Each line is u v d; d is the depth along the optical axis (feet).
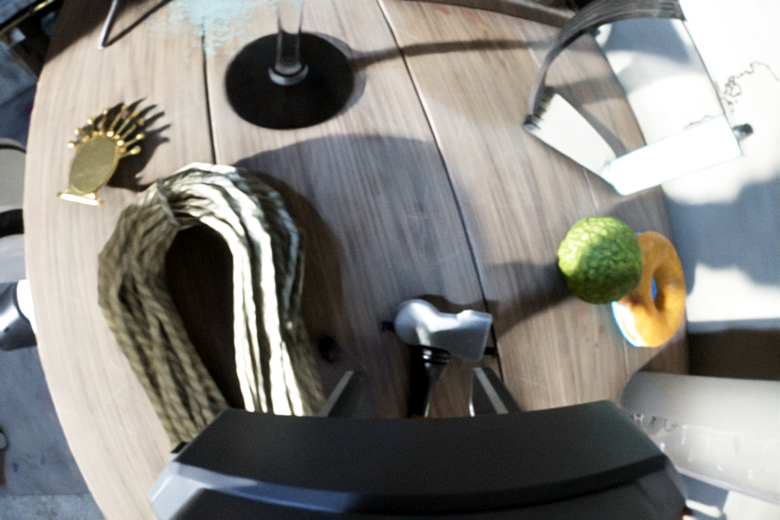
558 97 0.692
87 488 2.236
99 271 0.354
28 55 1.879
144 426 0.433
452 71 0.634
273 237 0.427
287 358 0.396
